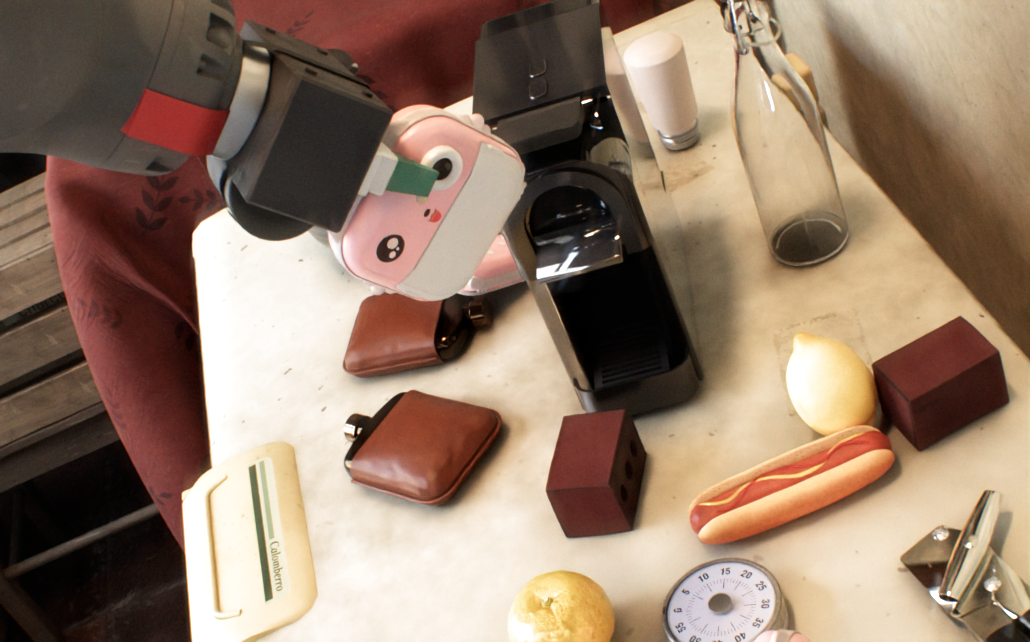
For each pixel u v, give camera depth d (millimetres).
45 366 2317
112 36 598
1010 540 900
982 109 1235
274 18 1832
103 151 631
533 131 954
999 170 1259
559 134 927
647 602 966
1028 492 923
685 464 1051
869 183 1227
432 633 1012
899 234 1163
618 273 1100
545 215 1004
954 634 862
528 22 1095
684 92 1317
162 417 1834
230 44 641
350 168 662
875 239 1169
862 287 1130
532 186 970
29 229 2091
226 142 667
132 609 2513
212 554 1147
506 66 1054
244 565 1123
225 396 1320
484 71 1059
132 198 1730
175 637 2422
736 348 1127
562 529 1030
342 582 1081
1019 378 1001
